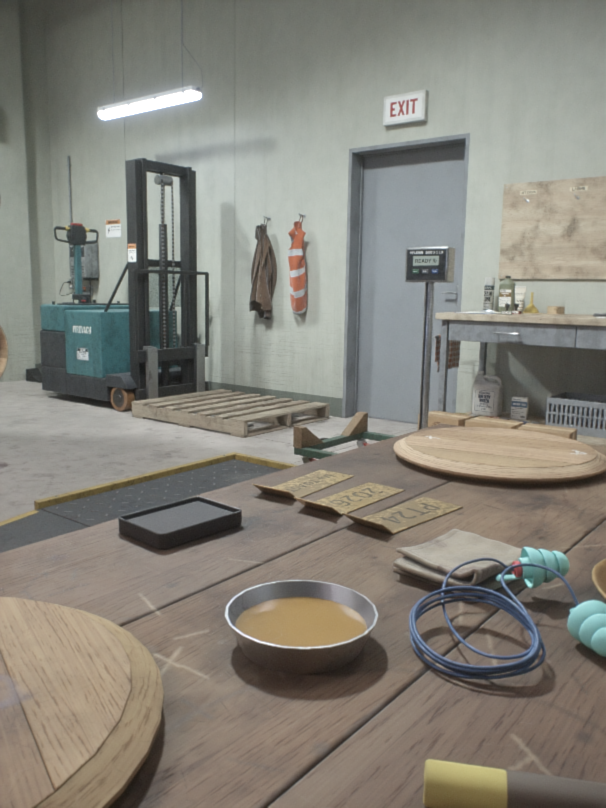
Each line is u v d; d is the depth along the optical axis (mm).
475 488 841
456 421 4037
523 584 567
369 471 911
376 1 5151
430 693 410
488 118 4743
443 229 5208
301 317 5925
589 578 579
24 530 2838
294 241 5705
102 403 6319
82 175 7520
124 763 324
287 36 5674
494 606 526
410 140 5115
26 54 7489
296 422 5465
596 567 551
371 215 5572
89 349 6063
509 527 703
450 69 4866
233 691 410
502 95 4667
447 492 822
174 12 6410
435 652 435
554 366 4667
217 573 578
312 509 750
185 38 6364
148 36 6654
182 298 6217
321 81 5525
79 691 368
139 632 478
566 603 532
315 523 705
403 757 354
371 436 4288
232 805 319
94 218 7481
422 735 371
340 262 5617
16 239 7530
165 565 593
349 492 811
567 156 4459
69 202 7666
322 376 5862
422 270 3269
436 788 309
